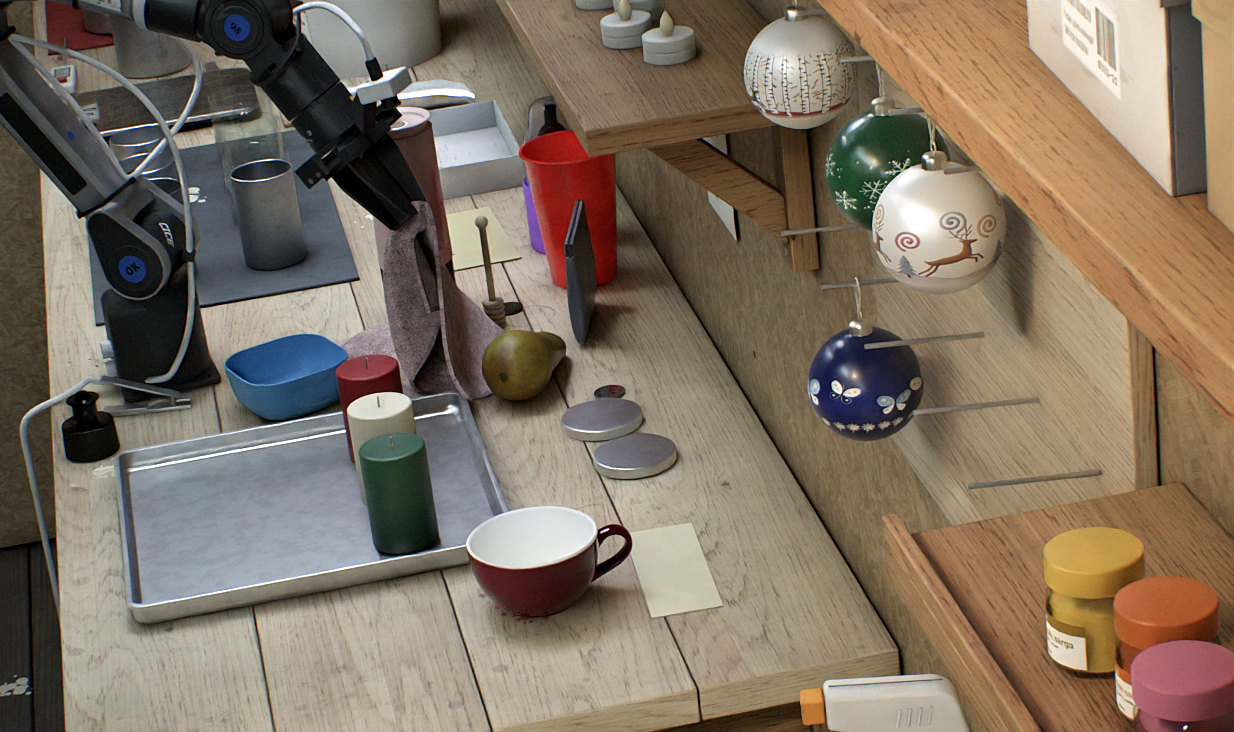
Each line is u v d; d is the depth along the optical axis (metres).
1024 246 1.583
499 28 3.668
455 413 2.593
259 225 2.951
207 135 3.408
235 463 2.550
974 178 1.542
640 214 2.994
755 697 2.126
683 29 2.146
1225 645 1.286
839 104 1.813
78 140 2.674
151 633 2.287
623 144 2.026
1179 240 0.917
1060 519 1.412
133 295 2.680
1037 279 1.570
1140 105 0.969
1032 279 1.579
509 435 2.549
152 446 2.563
